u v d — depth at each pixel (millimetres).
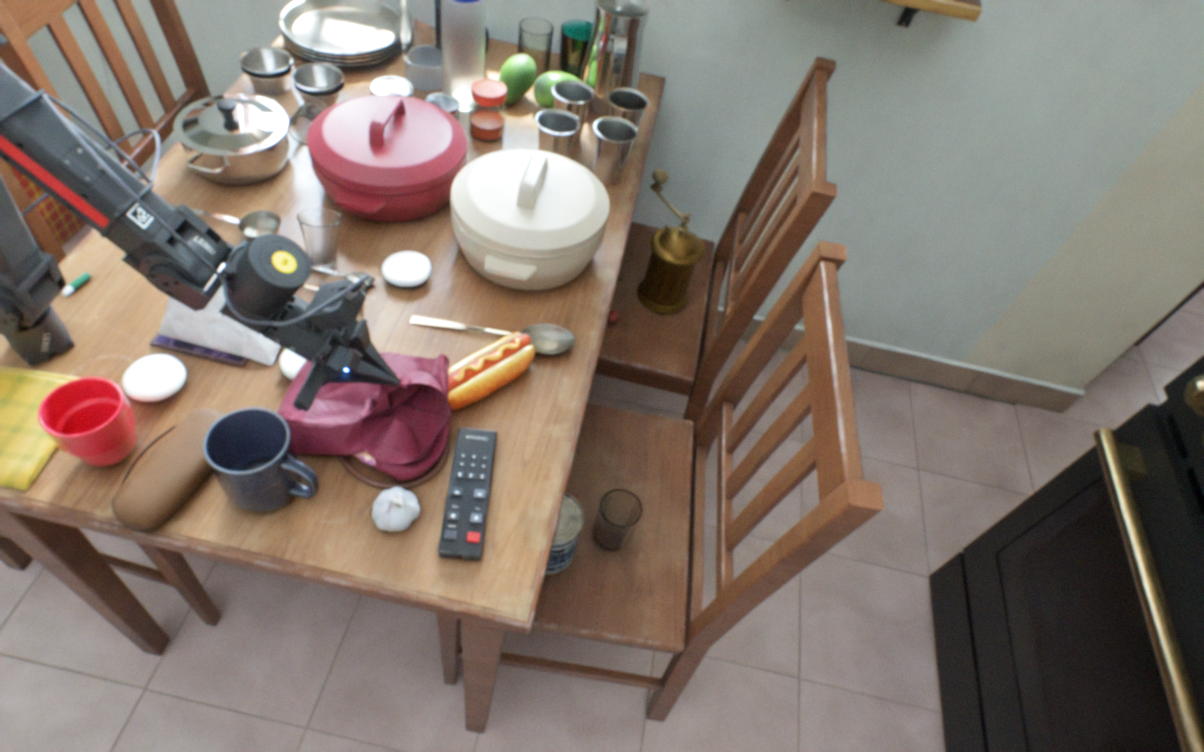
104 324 973
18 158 662
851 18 1420
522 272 1031
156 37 1746
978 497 1906
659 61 1558
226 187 1165
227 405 922
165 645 1429
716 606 1028
